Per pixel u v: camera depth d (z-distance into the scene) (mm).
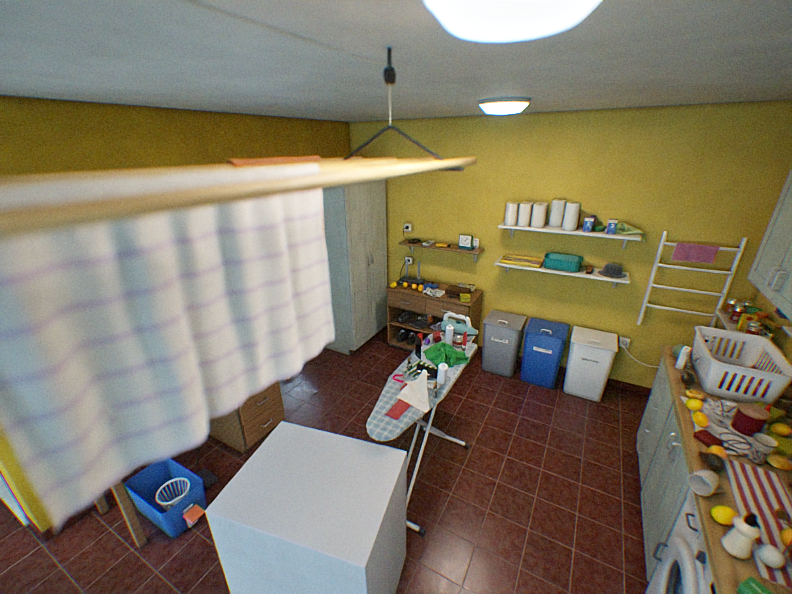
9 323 352
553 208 3163
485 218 3600
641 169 2859
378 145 3895
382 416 1919
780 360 1959
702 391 2046
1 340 353
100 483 474
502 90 1791
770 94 2092
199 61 1103
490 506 2386
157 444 516
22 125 1797
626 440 2899
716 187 2679
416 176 3804
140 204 321
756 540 1278
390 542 1678
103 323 435
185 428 534
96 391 454
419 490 2503
